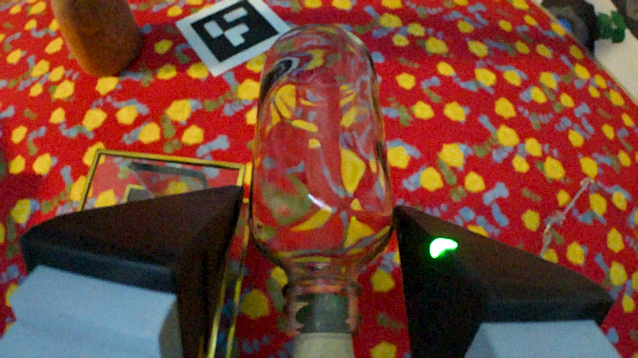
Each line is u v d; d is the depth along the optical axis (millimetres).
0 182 263
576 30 367
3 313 221
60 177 269
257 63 324
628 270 265
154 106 300
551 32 376
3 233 246
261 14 349
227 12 349
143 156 215
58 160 275
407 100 317
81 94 302
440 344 63
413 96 319
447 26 360
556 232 276
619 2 305
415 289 82
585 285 55
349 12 358
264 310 242
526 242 271
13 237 246
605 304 51
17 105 295
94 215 60
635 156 315
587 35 358
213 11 349
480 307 52
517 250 74
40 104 296
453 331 59
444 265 68
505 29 368
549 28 379
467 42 353
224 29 339
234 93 309
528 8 390
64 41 328
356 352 234
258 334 235
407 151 297
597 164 306
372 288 252
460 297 59
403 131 304
